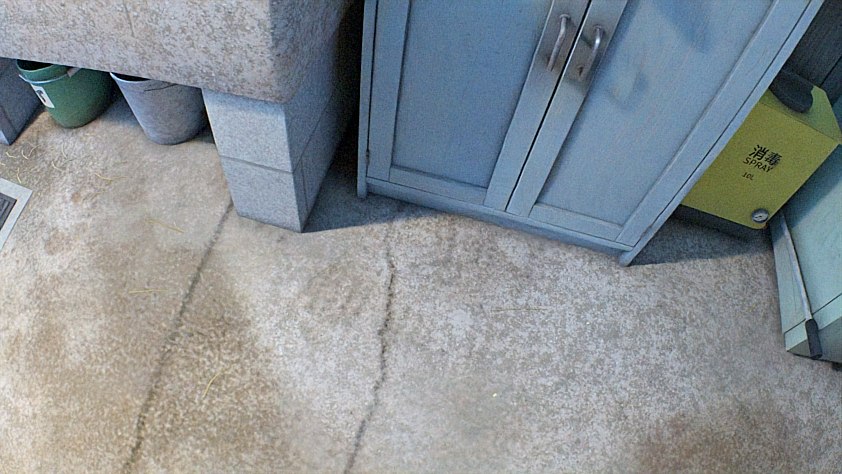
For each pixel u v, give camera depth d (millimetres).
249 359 899
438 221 1113
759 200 1074
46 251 924
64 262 922
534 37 707
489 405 922
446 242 1089
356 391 902
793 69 994
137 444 770
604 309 1057
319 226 1066
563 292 1065
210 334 910
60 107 1017
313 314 966
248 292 968
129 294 918
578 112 805
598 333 1027
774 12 543
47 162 1042
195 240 1005
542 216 1036
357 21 1001
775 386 1005
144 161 1086
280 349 920
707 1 578
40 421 736
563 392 952
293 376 898
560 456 884
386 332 970
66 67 931
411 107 878
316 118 930
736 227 1181
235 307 947
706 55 649
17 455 681
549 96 781
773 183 1017
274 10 562
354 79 1134
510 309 1030
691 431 933
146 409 809
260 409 855
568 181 947
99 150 1083
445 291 1031
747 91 665
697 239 1191
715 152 782
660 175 875
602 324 1038
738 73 645
